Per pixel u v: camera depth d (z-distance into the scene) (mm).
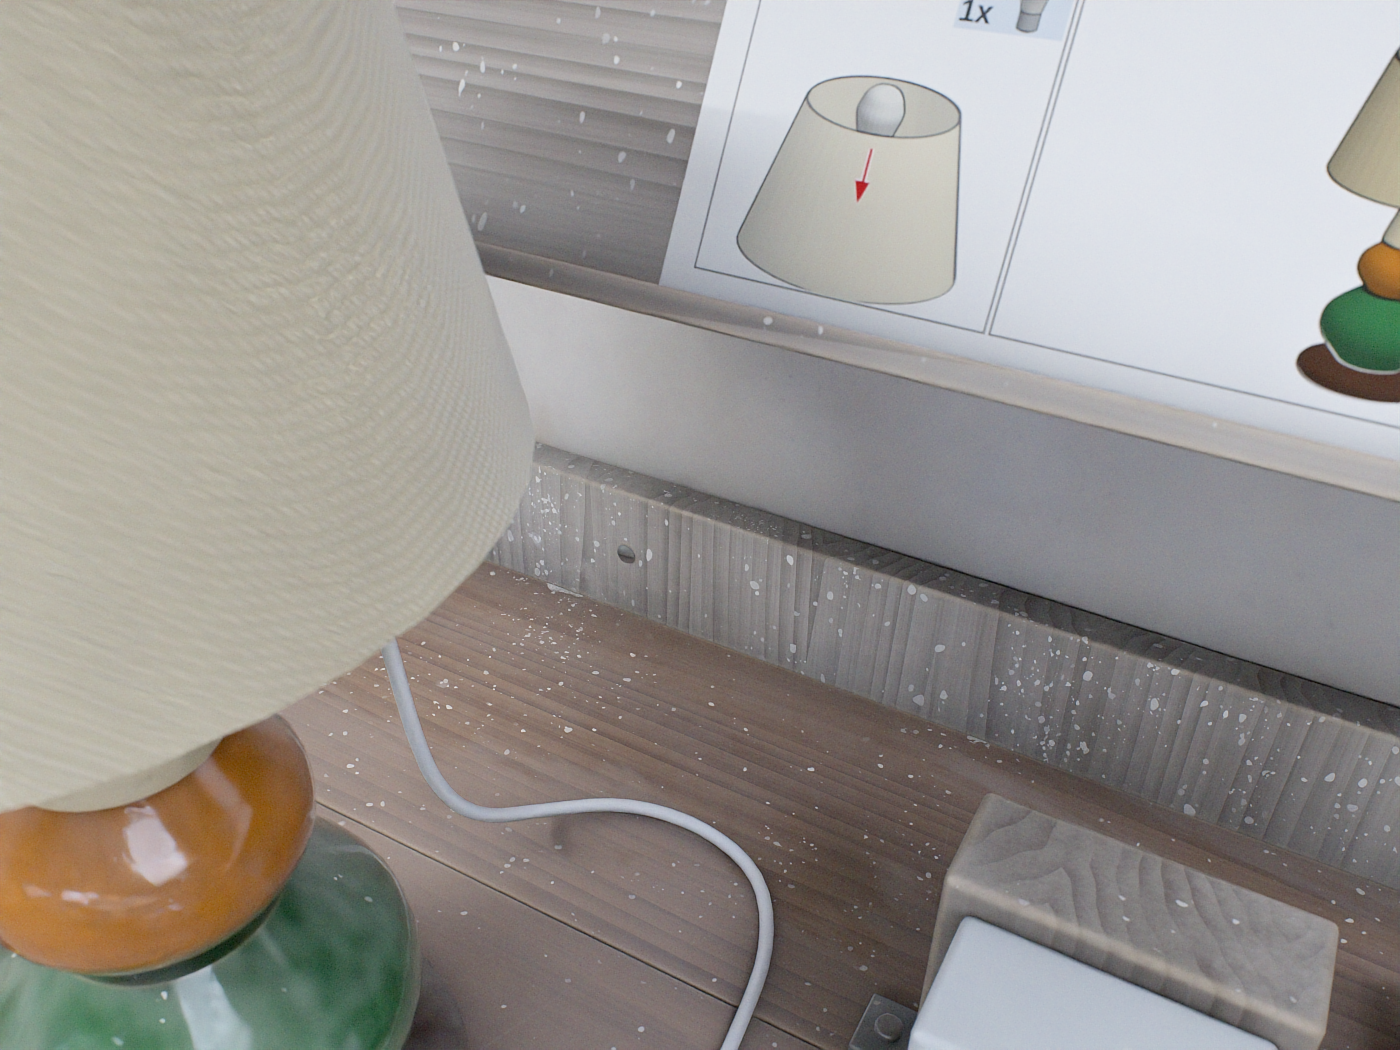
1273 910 334
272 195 179
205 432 176
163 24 162
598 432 599
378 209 200
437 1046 392
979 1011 315
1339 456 251
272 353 182
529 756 531
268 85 177
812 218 310
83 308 162
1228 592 478
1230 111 269
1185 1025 313
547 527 618
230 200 173
